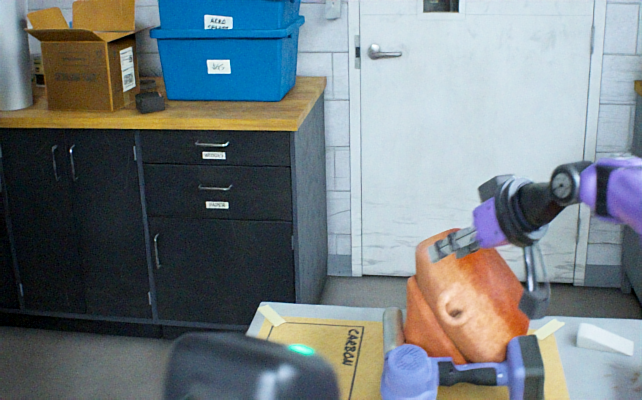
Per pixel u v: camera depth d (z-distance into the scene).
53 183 3.050
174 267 3.069
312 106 3.110
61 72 2.984
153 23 3.538
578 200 0.729
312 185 3.240
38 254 3.164
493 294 1.132
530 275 0.796
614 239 3.475
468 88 3.384
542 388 1.089
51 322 3.318
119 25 3.122
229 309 3.084
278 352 0.366
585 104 3.317
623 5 3.166
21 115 2.992
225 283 3.052
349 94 3.489
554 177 0.741
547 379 1.219
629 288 3.466
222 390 0.359
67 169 3.020
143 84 3.445
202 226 2.993
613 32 3.206
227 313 3.092
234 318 3.093
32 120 2.959
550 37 3.258
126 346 3.195
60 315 3.241
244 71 3.007
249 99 3.050
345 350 1.324
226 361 0.360
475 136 3.444
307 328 1.398
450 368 1.122
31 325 3.349
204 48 3.003
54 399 2.846
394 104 3.463
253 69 2.996
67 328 3.312
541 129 3.383
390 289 3.605
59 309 3.229
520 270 3.598
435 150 3.494
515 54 3.305
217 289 3.066
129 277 3.120
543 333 1.349
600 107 3.309
